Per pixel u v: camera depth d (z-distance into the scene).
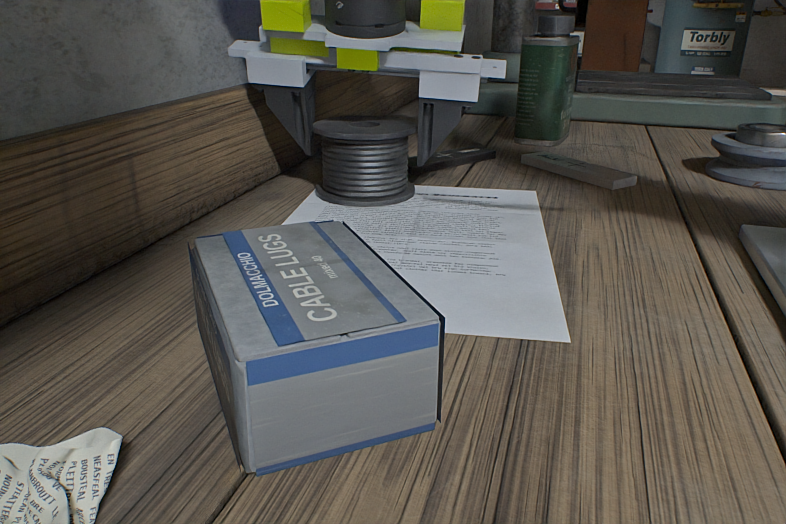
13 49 0.357
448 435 0.229
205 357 0.277
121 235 0.372
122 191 0.368
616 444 0.225
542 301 0.330
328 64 0.472
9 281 0.300
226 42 0.567
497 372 0.268
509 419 0.238
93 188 0.346
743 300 0.336
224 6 0.557
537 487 0.205
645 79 0.908
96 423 0.234
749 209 0.484
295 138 0.505
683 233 0.431
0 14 0.347
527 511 0.195
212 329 0.229
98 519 0.191
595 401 0.249
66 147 0.324
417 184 0.541
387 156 0.474
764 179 0.535
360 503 0.197
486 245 0.404
